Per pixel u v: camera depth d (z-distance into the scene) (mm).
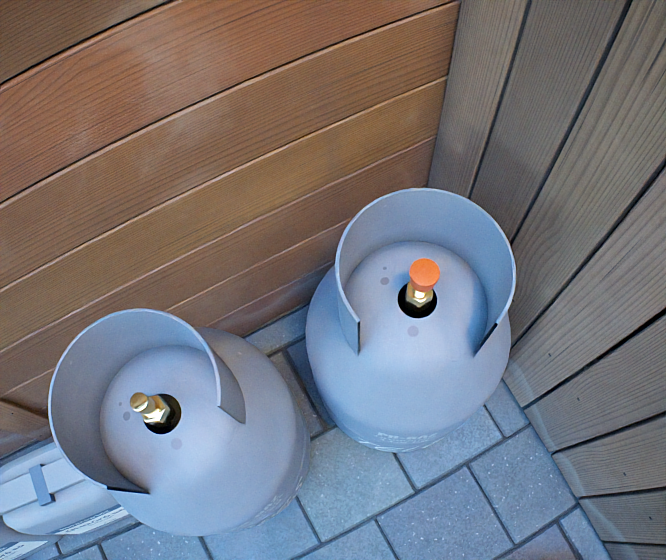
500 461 1041
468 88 699
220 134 622
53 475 776
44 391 929
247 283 978
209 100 570
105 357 627
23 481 773
